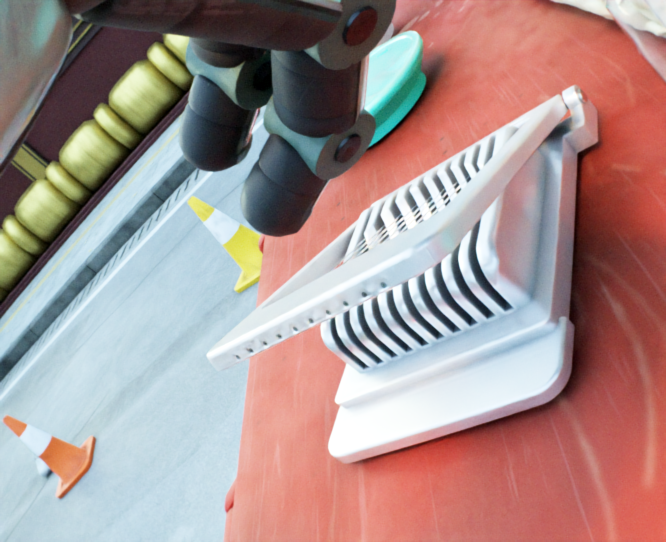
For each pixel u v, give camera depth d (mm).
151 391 3456
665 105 223
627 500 144
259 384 314
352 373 238
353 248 252
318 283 194
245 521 250
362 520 205
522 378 182
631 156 221
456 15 451
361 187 375
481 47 380
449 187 240
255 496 256
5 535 3785
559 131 240
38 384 5676
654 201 199
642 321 174
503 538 163
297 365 299
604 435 161
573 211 218
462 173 234
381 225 256
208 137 116
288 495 241
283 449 263
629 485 146
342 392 235
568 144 236
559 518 155
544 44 323
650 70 243
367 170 385
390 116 388
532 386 178
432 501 189
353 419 227
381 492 207
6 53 50
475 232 202
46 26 53
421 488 196
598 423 164
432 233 157
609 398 167
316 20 83
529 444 177
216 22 73
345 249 259
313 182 113
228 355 200
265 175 114
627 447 153
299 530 223
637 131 226
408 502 196
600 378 173
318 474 236
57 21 55
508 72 333
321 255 249
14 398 6132
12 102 52
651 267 184
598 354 179
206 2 69
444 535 177
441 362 206
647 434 151
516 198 209
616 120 240
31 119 57
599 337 182
